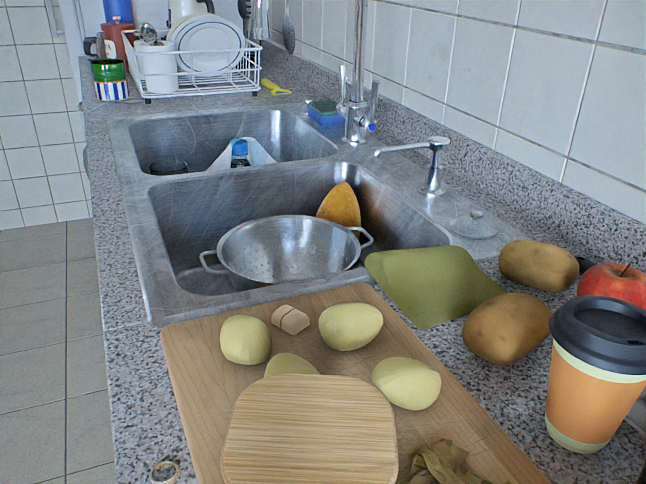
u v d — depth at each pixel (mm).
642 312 405
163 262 672
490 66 862
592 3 671
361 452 307
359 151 1052
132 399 474
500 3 818
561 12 716
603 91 677
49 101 2489
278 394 346
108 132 1132
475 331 513
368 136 1132
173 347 505
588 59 690
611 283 533
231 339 466
